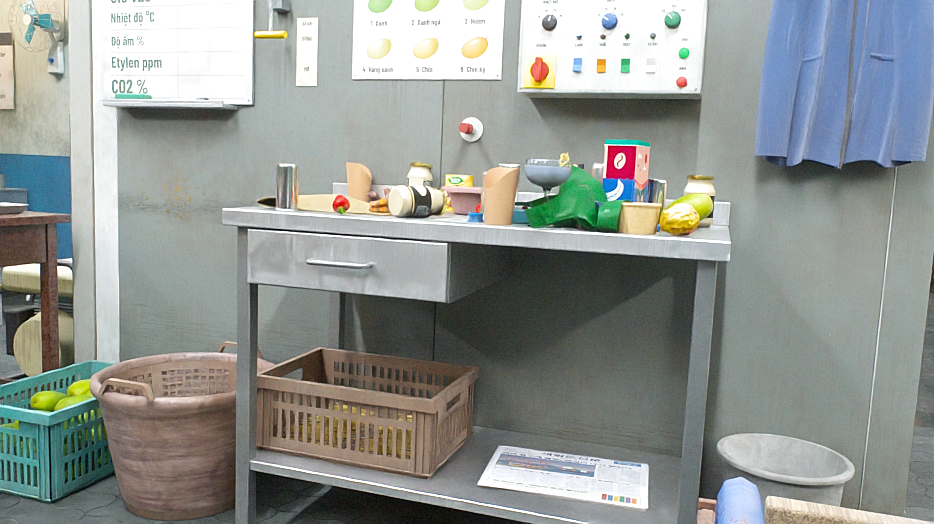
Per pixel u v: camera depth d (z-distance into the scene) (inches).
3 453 84.05
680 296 79.58
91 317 105.33
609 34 74.51
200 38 94.65
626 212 59.85
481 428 86.50
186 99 94.46
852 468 69.00
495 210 63.41
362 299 91.57
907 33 67.64
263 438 76.76
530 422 86.25
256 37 89.38
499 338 86.46
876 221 73.02
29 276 116.05
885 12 68.63
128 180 101.01
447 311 88.18
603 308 82.31
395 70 87.17
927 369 162.26
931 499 93.92
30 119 199.96
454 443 77.96
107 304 104.23
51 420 81.07
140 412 75.75
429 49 85.61
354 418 73.16
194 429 77.24
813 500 66.79
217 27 93.71
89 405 85.93
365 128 89.25
